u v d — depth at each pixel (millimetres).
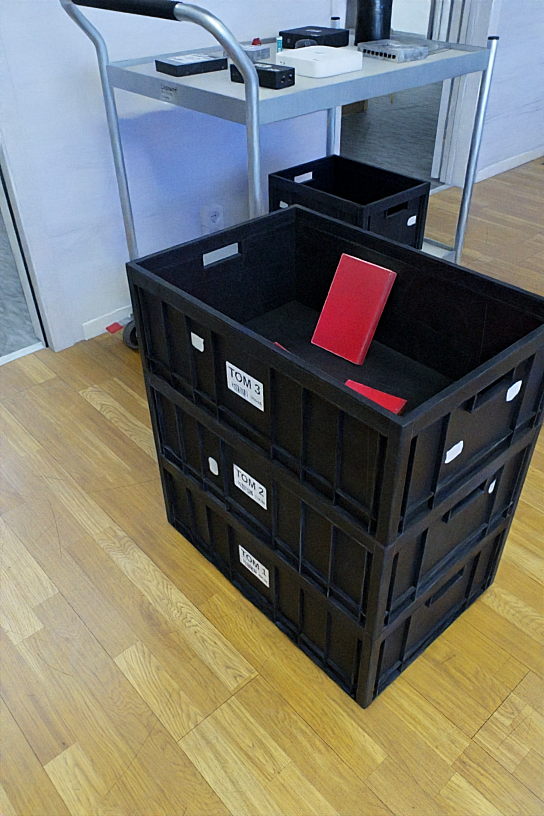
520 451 1097
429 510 920
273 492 1050
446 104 3106
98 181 1923
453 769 1059
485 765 1063
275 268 1333
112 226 2021
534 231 2789
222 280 1249
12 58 1621
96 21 1716
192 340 1050
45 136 1761
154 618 1292
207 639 1253
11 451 1698
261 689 1171
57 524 1494
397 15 5423
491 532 1166
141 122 1930
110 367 2004
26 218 1815
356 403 789
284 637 1254
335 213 1886
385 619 1011
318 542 1020
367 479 852
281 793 1033
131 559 1410
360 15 1786
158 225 2134
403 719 1125
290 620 1227
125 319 2016
